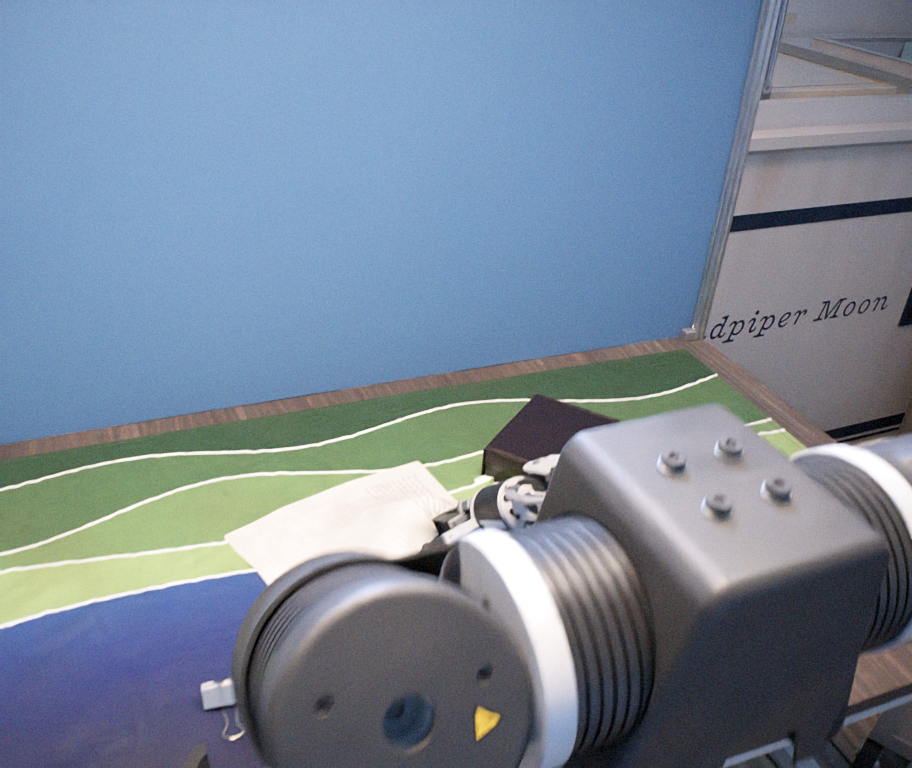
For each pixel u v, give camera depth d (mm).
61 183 1063
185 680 884
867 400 2726
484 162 1215
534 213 1285
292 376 1322
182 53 1019
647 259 1395
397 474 1175
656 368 1415
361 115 1127
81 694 868
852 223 2272
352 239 1223
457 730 303
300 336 1287
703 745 351
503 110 1179
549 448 1131
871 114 2082
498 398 1338
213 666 900
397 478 1167
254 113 1085
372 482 1160
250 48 1039
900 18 3254
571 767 365
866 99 2051
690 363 1429
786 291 2333
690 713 331
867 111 2072
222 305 1221
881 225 2312
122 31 986
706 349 1471
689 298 1467
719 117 1284
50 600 979
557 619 315
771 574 301
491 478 1150
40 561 1033
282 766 287
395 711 319
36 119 1012
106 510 1114
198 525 1089
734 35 1213
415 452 1219
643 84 1217
